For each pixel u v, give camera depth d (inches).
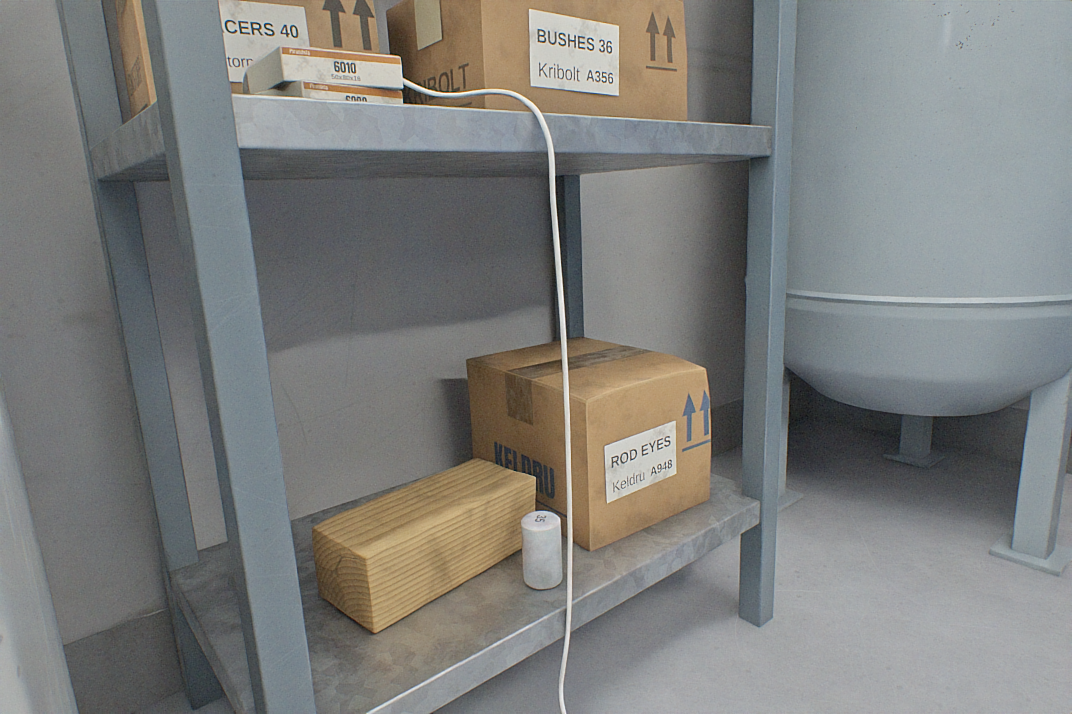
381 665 19.95
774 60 25.44
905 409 36.35
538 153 19.24
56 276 23.67
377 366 32.13
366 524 22.94
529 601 22.82
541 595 23.14
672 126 22.35
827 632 30.27
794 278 35.84
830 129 32.69
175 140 13.11
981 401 34.41
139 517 26.49
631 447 26.22
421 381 33.81
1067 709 25.25
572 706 26.53
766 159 26.40
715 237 47.46
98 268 24.43
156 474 25.04
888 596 32.73
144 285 23.89
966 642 29.19
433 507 24.01
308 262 29.29
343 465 31.76
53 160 23.14
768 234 26.91
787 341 37.58
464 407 35.74
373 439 32.57
